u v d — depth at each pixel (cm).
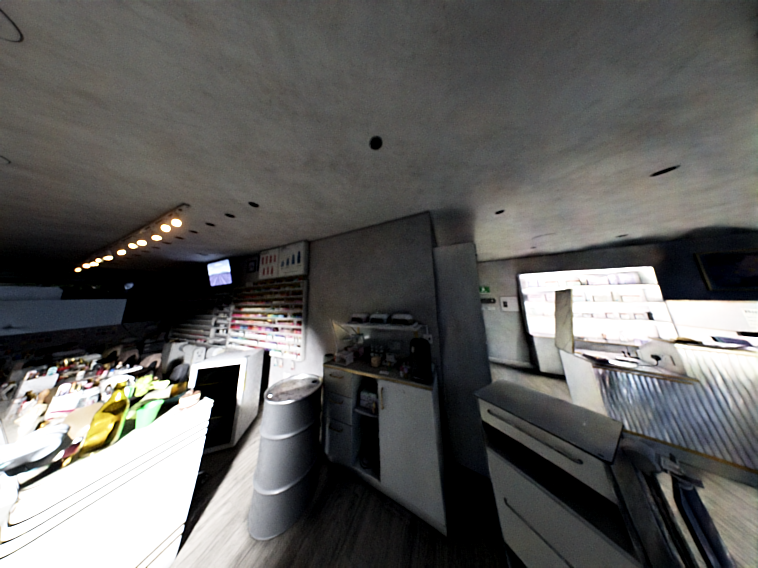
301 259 251.1
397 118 89.6
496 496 100.3
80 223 210.0
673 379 187.9
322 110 85.8
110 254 285.0
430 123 92.7
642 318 304.6
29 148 119.8
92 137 107.8
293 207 167.4
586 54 75.8
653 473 77.7
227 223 200.4
